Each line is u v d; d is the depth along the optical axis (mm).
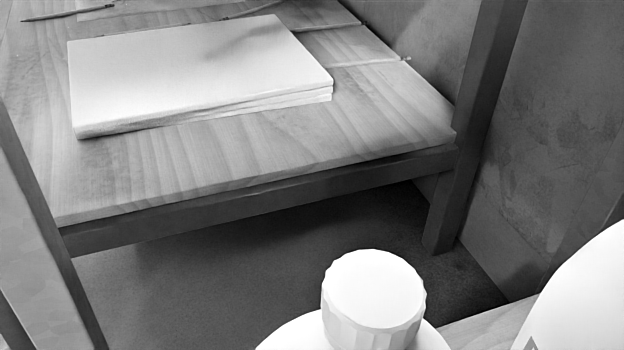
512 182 736
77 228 583
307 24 1023
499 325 530
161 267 843
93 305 781
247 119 740
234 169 647
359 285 207
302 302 794
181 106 698
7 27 979
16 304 309
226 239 897
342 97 797
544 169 669
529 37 647
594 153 587
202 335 744
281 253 873
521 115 690
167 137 700
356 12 1122
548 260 697
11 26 983
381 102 787
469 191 848
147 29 972
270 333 749
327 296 203
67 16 1028
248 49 845
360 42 961
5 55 885
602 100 562
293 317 772
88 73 766
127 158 660
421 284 208
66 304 324
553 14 602
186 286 813
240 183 638
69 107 755
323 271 844
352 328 194
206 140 696
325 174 672
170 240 892
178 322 760
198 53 829
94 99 707
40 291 310
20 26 984
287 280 828
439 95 809
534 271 732
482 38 630
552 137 644
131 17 1031
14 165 259
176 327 753
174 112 697
